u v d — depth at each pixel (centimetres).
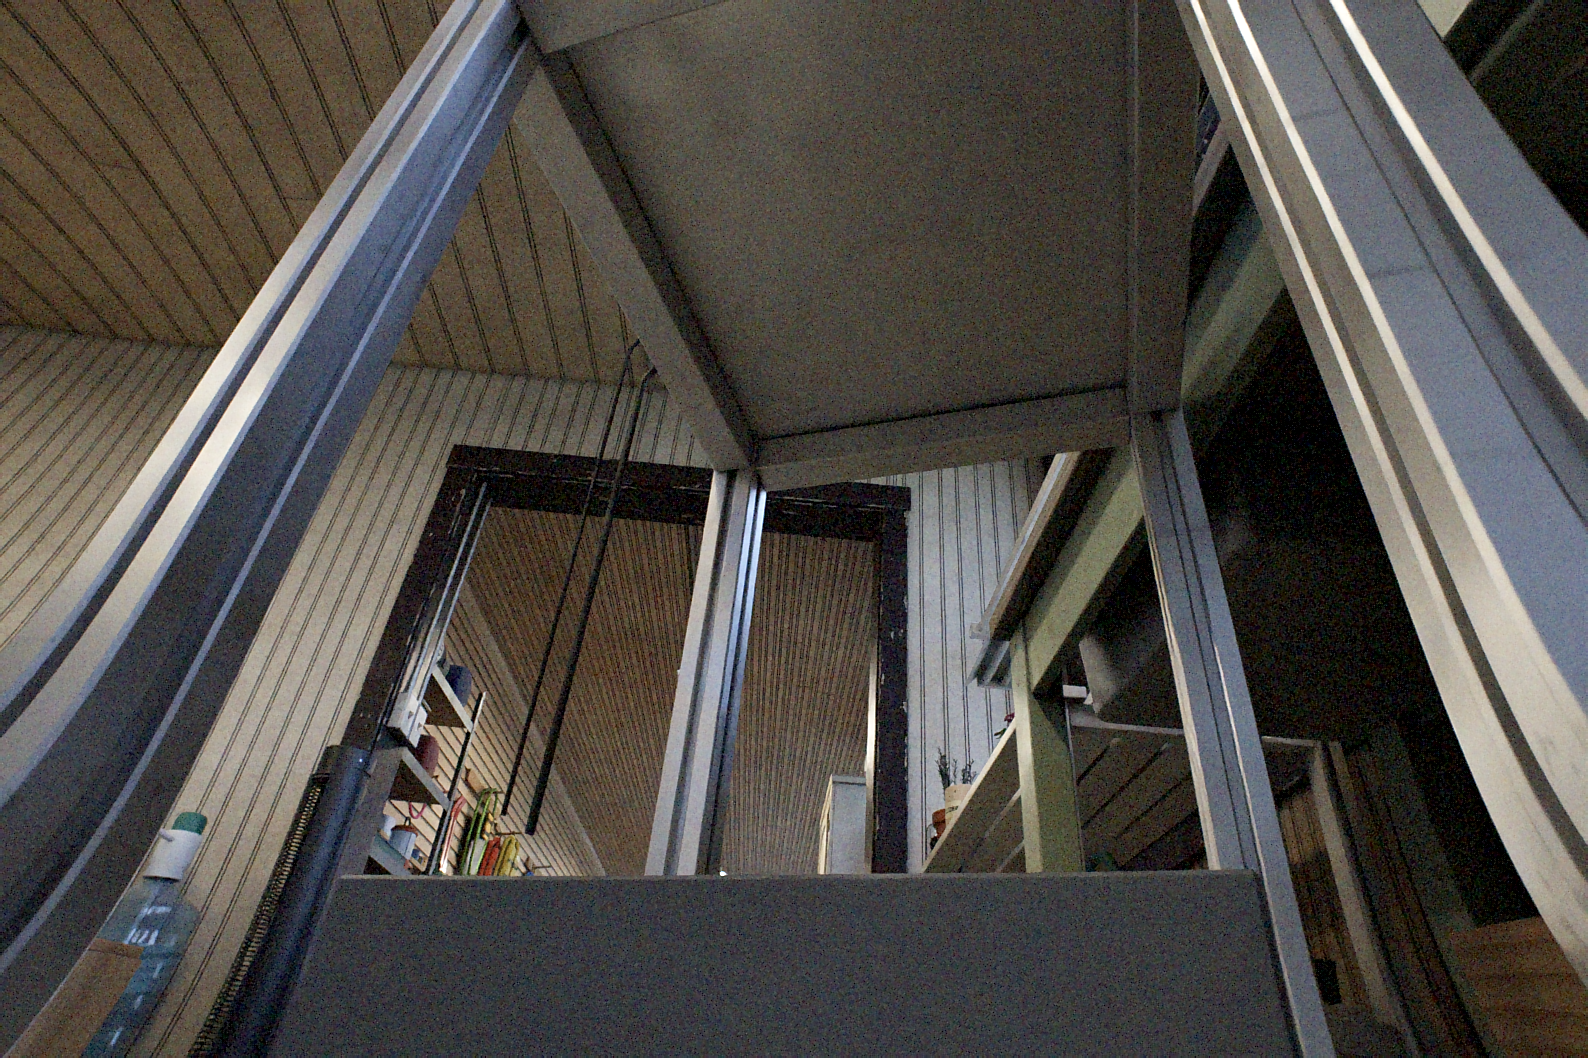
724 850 860.4
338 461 33.4
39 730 23.4
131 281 318.0
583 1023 22.2
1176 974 19.2
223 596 28.4
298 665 268.6
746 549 76.8
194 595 27.1
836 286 68.3
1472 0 47.0
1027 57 53.3
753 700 575.0
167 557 26.5
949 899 21.5
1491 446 16.5
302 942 206.6
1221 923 19.5
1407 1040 103.8
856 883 22.3
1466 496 16.1
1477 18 47.4
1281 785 154.2
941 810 213.8
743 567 75.5
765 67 54.9
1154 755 147.9
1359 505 82.4
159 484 28.9
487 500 325.9
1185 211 56.8
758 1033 20.9
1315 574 83.4
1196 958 19.3
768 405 79.5
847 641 501.6
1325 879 142.0
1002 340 71.6
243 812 242.3
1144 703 107.9
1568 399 16.9
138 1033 213.2
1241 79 27.3
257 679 265.1
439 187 41.6
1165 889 20.2
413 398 334.1
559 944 23.5
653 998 22.0
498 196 279.1
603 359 333.9
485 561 457.1
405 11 233.9
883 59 54.0
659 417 336.8
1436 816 108.8
